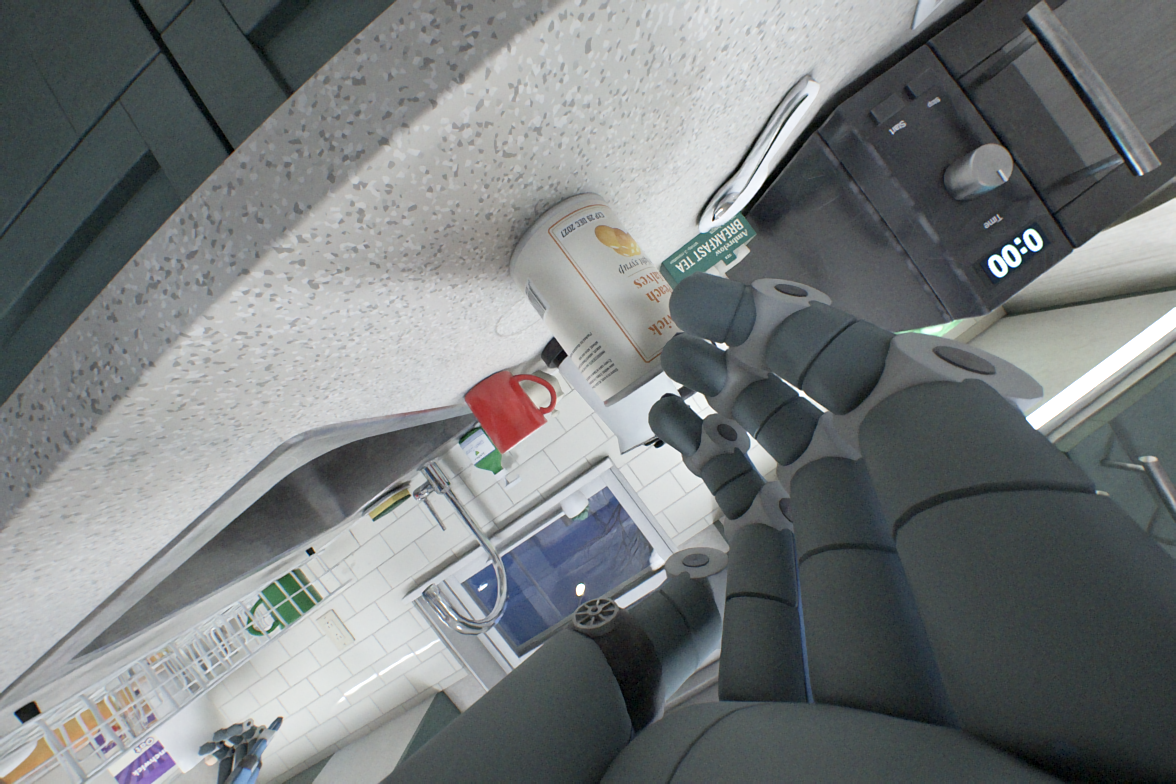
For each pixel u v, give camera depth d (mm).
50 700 335
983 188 229
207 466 156
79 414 95
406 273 134
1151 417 326
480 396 368
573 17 83
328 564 764
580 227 160
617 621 90
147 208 141
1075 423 353
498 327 260
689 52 121
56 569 141
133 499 137
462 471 726
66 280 147
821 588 63
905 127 247
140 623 329
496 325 254
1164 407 325
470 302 193
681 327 106
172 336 90
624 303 159
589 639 84
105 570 173
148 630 344
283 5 126
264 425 159
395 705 772
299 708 795
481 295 195
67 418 95
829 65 205
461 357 265
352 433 246
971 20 238
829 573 63
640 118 139
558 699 67
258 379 128
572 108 112
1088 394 360
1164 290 414
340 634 766
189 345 94
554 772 54
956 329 635
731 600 91
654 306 161
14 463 98
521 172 125
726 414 124
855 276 345
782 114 221
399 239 115
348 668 776
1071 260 493
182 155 130
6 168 138
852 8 159
